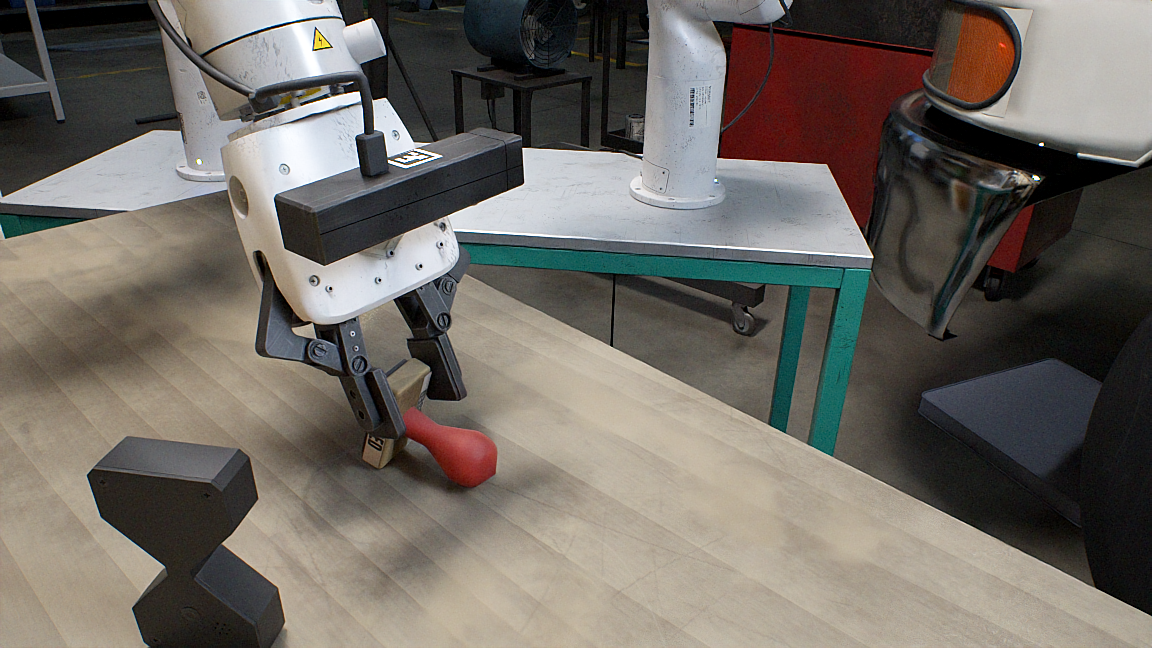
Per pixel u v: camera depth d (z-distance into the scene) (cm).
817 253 90.2
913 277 136.0
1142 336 110.2
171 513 31.5
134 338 60.7
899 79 259.9
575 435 50.8
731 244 91.8
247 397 54.0
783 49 285.9
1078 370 218.4
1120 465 115.3
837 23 268.6
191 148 108.2
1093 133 104.5
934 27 247.0
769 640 37.0
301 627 37.2
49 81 438.9
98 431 50.2
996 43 121.2
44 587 38.9
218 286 68.9
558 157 120.8
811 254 90.3
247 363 57.8
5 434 49.8
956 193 123.9
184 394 54.1
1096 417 118.4
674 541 42.6
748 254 91.2
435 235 44.0
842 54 270.9
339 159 40.0
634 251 92.8
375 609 38.2
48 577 39.5
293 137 38.6
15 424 50.7
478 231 94.2
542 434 50.9
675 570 40.8
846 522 44.1
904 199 135.1
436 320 45.5
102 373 56.3
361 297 40.6
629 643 36.7
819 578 40.4
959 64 124.4
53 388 54.5
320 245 33.3
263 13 37.0
